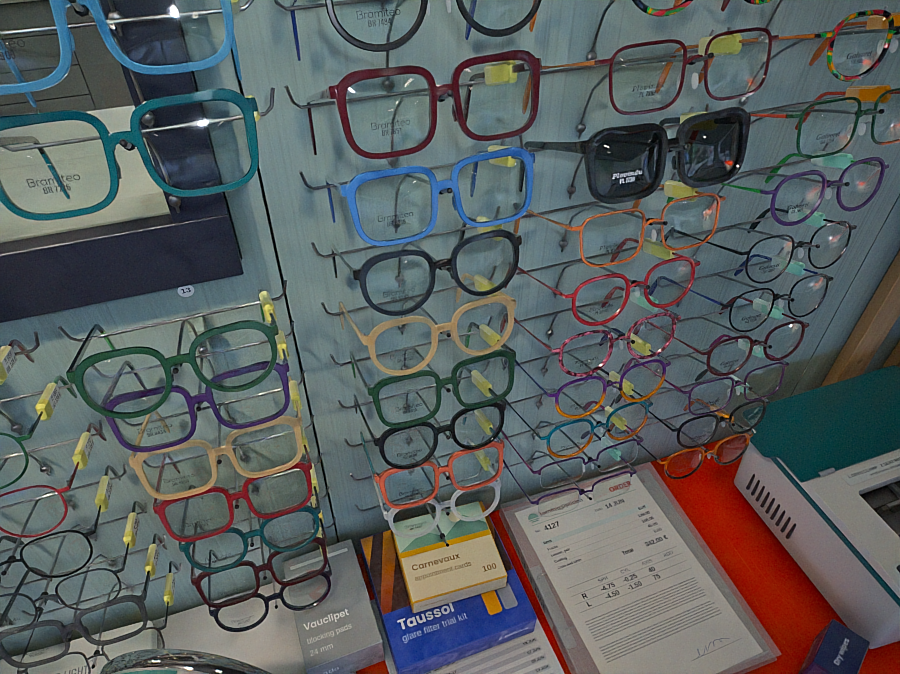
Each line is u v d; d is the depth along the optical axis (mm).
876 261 929
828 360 1074
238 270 558
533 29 533
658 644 848
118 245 507
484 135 417
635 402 716
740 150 506
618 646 845
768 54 465
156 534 740
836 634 826
